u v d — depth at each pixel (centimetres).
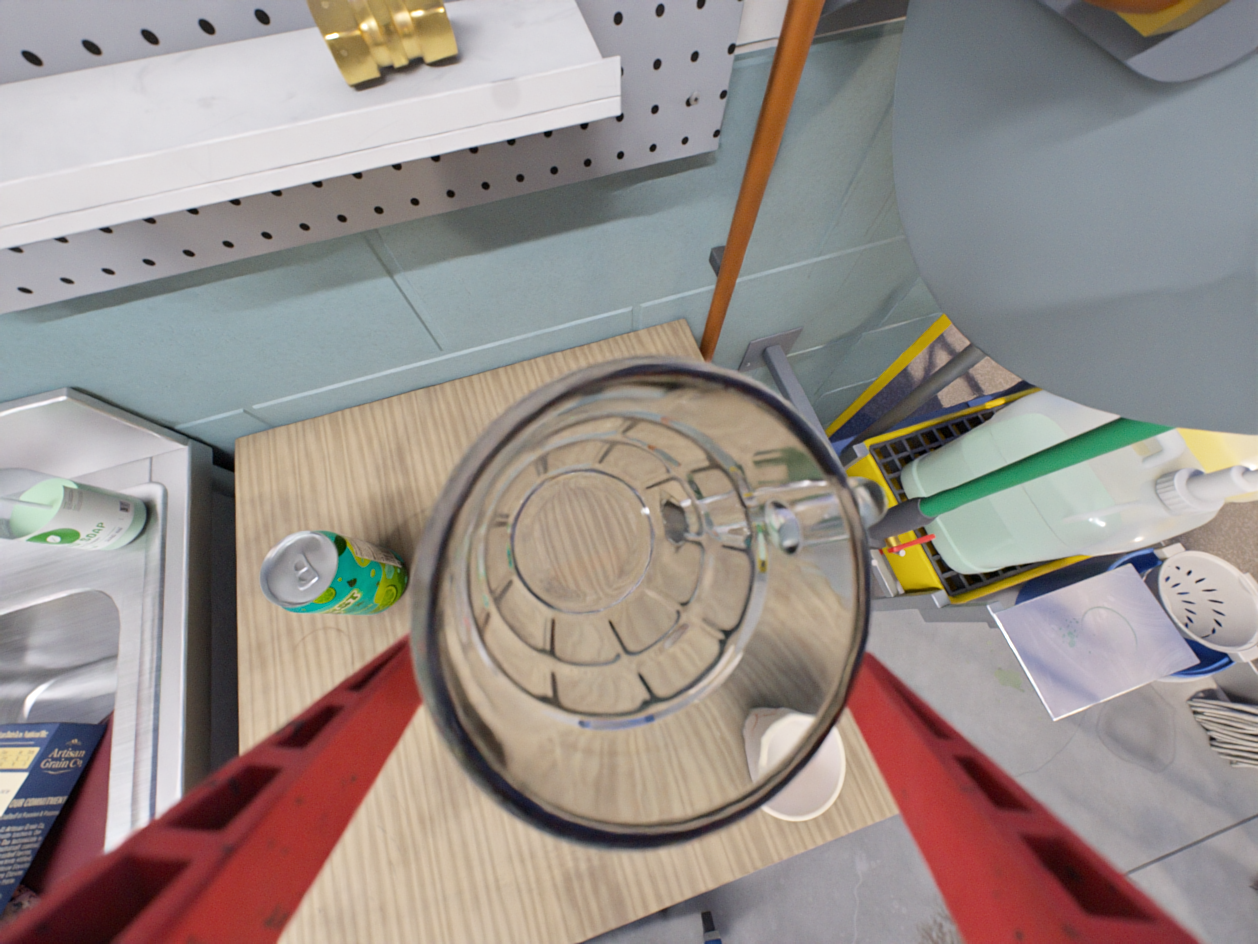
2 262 26.2
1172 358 19.0
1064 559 98.2
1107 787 110.3
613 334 54.9
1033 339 24.1
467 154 28.7
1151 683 118.2
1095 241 20.3
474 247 37.8
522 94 18.3
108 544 42.0
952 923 101.4
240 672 41.7
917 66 25.9
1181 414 19.2
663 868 36.4
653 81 28.1
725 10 25.8
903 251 57.7
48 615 44.9
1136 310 19.6
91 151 18.4
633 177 36.3
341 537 35.9
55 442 41.1
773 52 31.2
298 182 18.7
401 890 36.0
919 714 7.1
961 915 5.5
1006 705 116.6
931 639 122.3
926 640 122.2
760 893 103.6
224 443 51.1
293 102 19.4
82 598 43.9
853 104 36.4
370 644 42.4
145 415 43.6
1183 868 104.8
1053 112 20.4
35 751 46.6
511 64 20.3
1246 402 17.3
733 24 26.6
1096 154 19.4
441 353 48.8
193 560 44.0
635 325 55.0
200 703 40.5
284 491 47.7
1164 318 18.8
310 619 43.2
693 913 102.4
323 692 41.0
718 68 28.6
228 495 51.5
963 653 121.0
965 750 6.3
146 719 38.2
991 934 5.0
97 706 59.6
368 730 6.7
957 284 27.4
